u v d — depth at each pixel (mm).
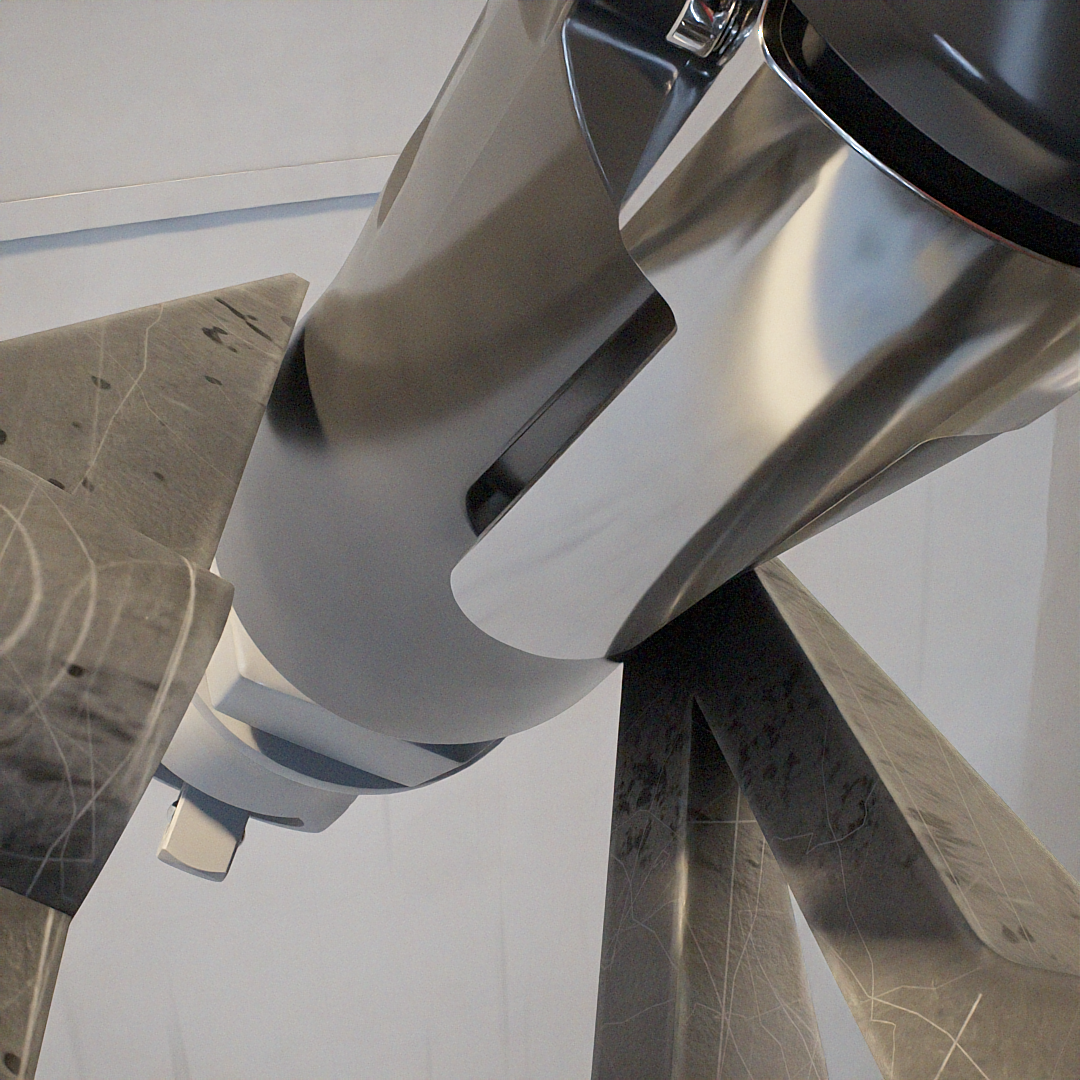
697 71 62
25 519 65
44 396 91
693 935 123
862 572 507
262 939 472
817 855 113
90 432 90
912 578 515
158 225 395
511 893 498
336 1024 491
